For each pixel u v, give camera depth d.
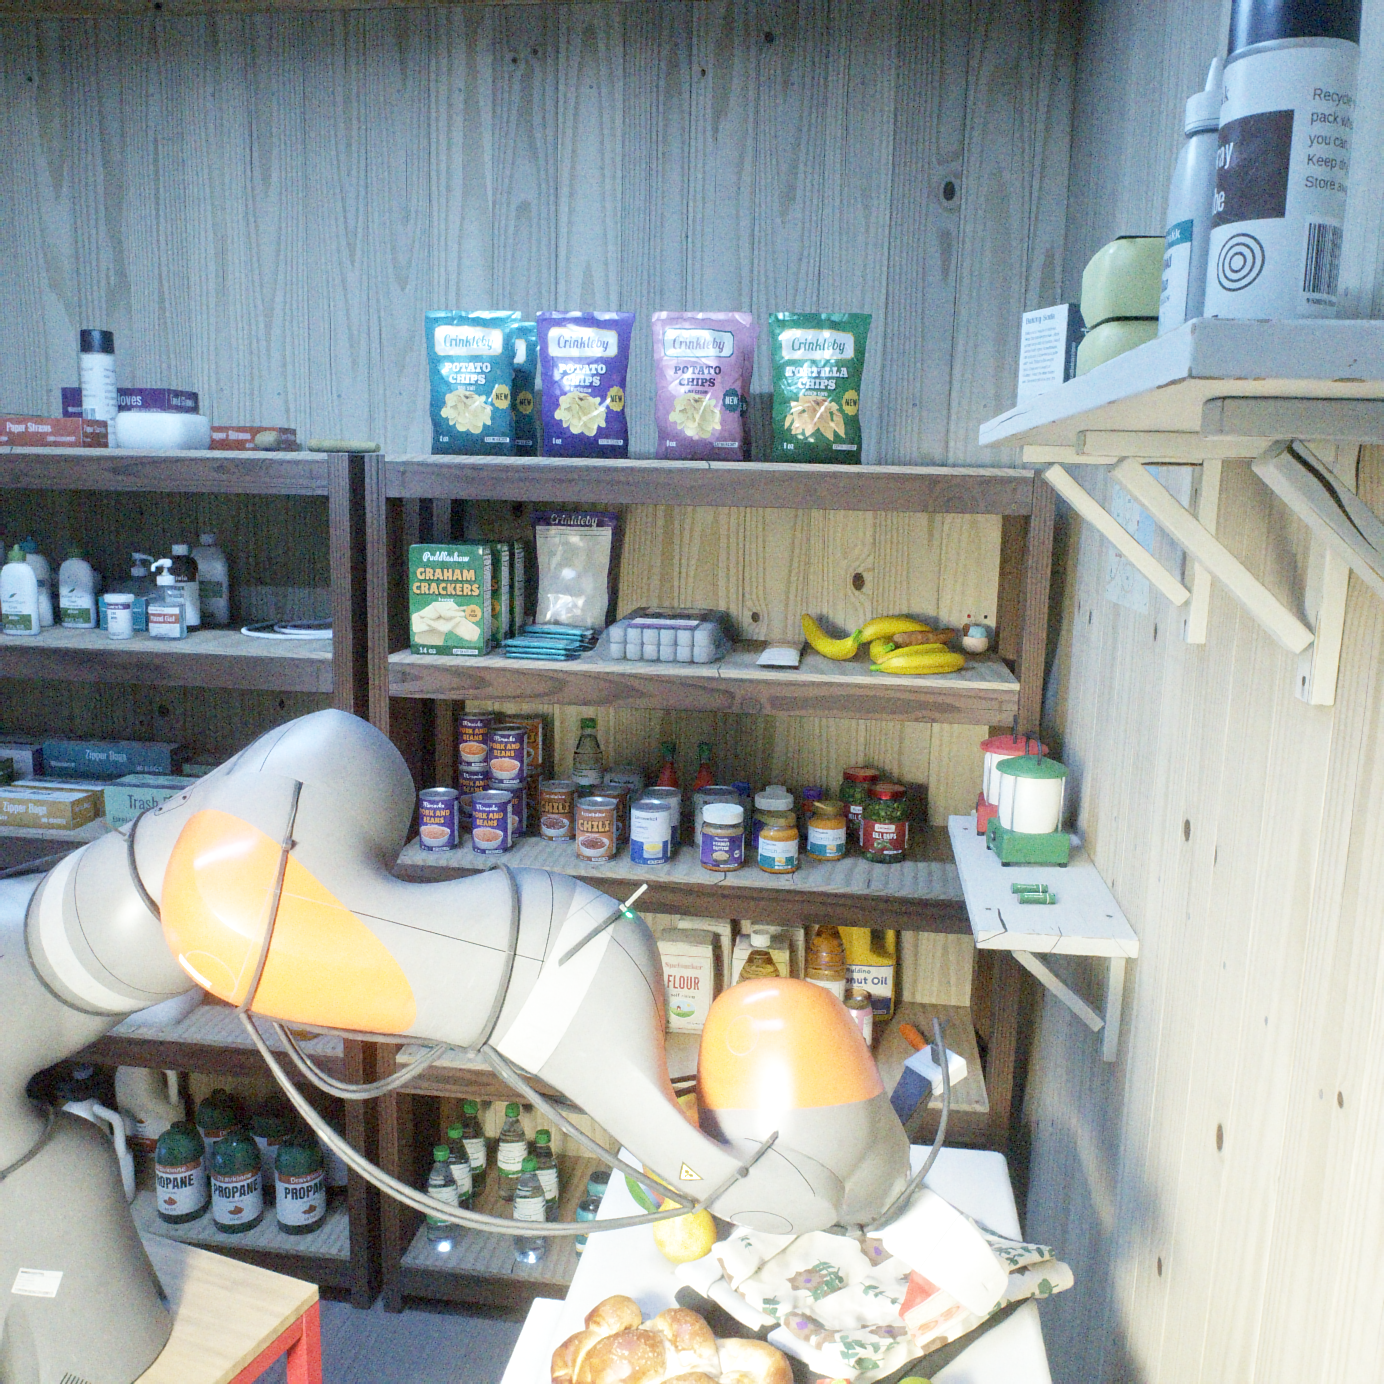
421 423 2.654
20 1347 1.047
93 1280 1.083
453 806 2.362
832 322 2.150
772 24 2.431
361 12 2.528
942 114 2.419
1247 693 1.174
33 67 2.634
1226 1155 1.165
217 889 0.764
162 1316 1.158
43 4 2.604
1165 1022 1.411
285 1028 0.949
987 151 2.419
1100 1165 1.714
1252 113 0.630
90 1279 1.081
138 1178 2.741
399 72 2.538
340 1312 2.503
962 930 2.219
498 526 2.670
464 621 2.268
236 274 2.652
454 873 2.327
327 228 2.610
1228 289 0.649
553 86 2.504
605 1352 1.092
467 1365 2.363
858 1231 0.924
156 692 2.837
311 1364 1.243
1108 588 1.852
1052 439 1.162
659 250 2.531
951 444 2.521
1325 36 0.612
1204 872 1.287
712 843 2.286
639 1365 1.079
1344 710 0.937
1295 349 0.497
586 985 0.824
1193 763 1.349
